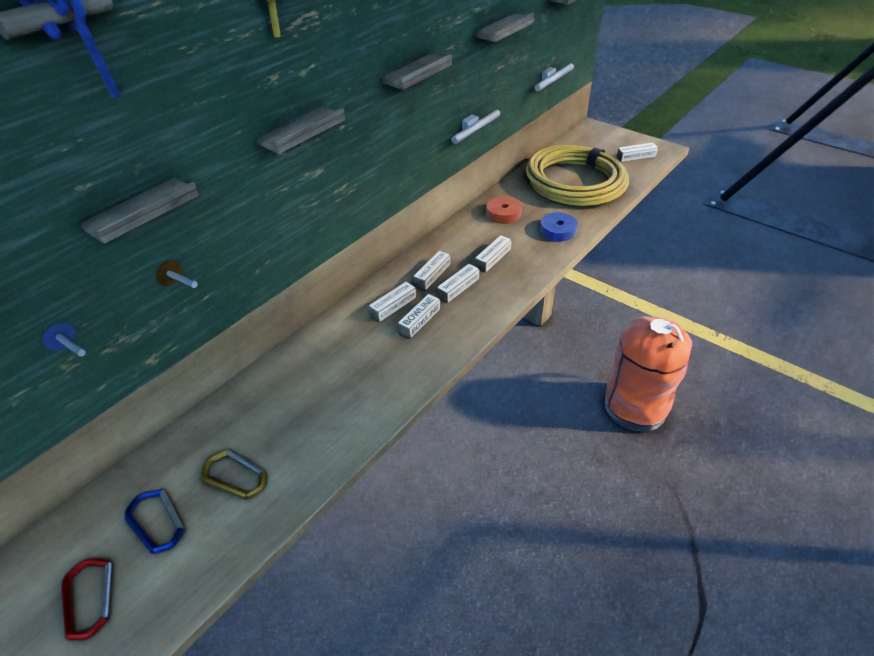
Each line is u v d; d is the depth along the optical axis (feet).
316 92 3.426
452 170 4.845
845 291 8.701
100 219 2.709
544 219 4.937
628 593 5.733
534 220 5.073
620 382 6.704
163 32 2.629
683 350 6.243
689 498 6.424
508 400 7.412
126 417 3.362
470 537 6.162
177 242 3.135
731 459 6.754
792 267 9.108
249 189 3.350
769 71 14.224
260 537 3.112
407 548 6.093
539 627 5.533
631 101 13.237
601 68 14.550
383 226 4.450
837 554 5.964
